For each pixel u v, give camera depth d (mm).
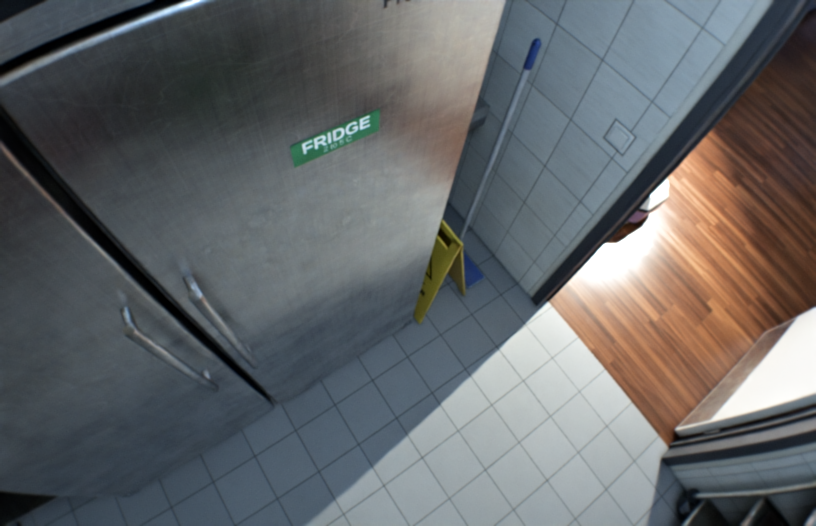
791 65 3673
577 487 1810
